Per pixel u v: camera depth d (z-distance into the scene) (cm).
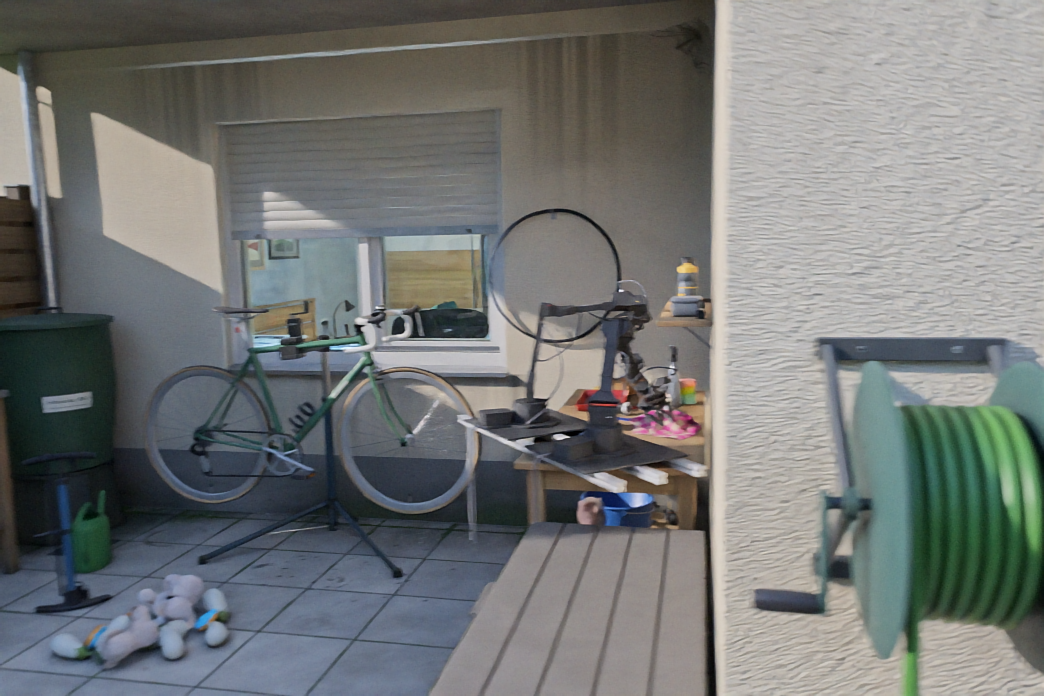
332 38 417.9
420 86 410.9
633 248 397.6
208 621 318.5
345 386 366.6
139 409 470.6
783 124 114.5
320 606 339.9
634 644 176.5
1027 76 107.4
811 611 99.4
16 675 292.7
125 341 467.0
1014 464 85.3
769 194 116.0
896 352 113.6
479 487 430.8
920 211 112.1
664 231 393.3
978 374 113.0
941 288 112.7
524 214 407.3
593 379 410.0
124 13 382.3
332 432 409.1
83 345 418.7
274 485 457.6
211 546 411.9
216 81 434.8
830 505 97.8
